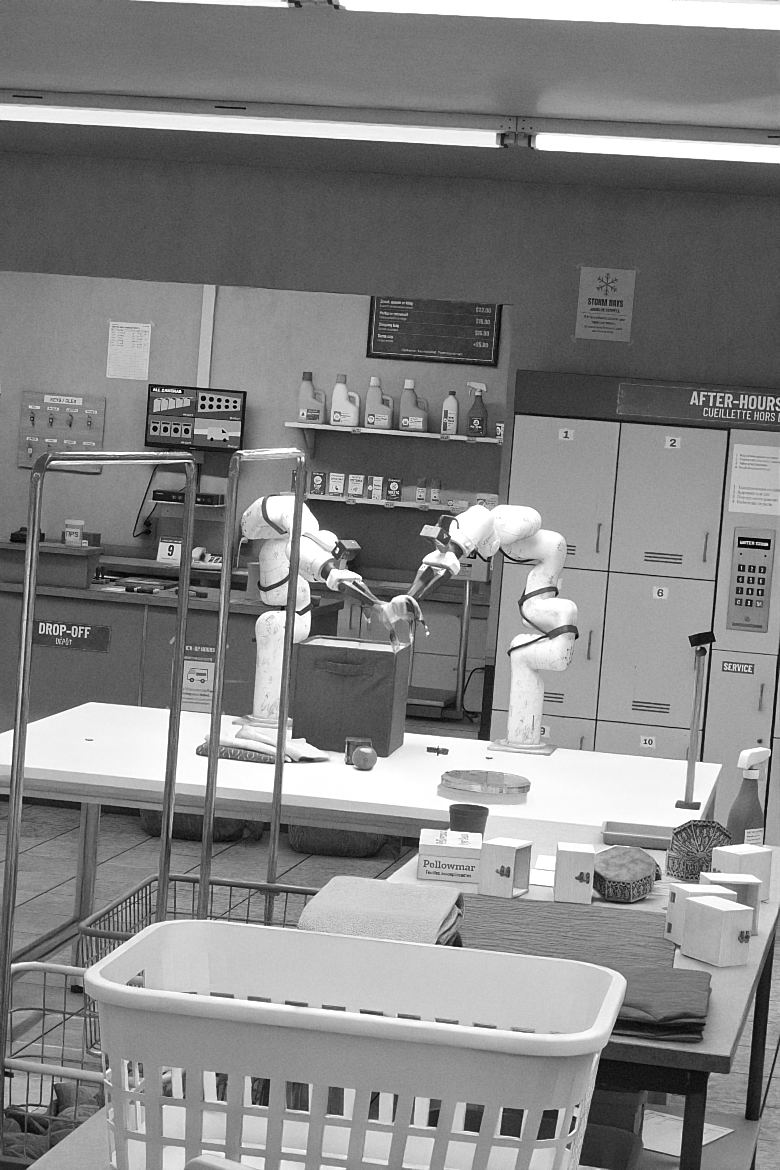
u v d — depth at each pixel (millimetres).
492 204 10190
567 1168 2885
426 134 7937
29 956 7004
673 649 9639
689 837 5216
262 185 10377
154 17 6319
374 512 12711
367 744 6679
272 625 7292
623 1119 4902
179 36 6633
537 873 5257
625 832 5816
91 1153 3149
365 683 6858
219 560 12567
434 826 6087
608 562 9671
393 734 6919
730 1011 4167
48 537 13065
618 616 9676
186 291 12844
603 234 10107
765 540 9541
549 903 4941
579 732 9729
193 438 12757
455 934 4264
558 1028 3173
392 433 12425
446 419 12443
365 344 12673
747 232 9992
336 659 6865
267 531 7251
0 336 13057
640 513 9637
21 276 13017
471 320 12552
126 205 10498
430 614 12225
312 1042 2842
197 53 6950
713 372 10049
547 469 9699
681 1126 5713
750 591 9560
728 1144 5614
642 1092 4915
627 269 10095
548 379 9680
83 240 10544
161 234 10474
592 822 6048
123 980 3042
